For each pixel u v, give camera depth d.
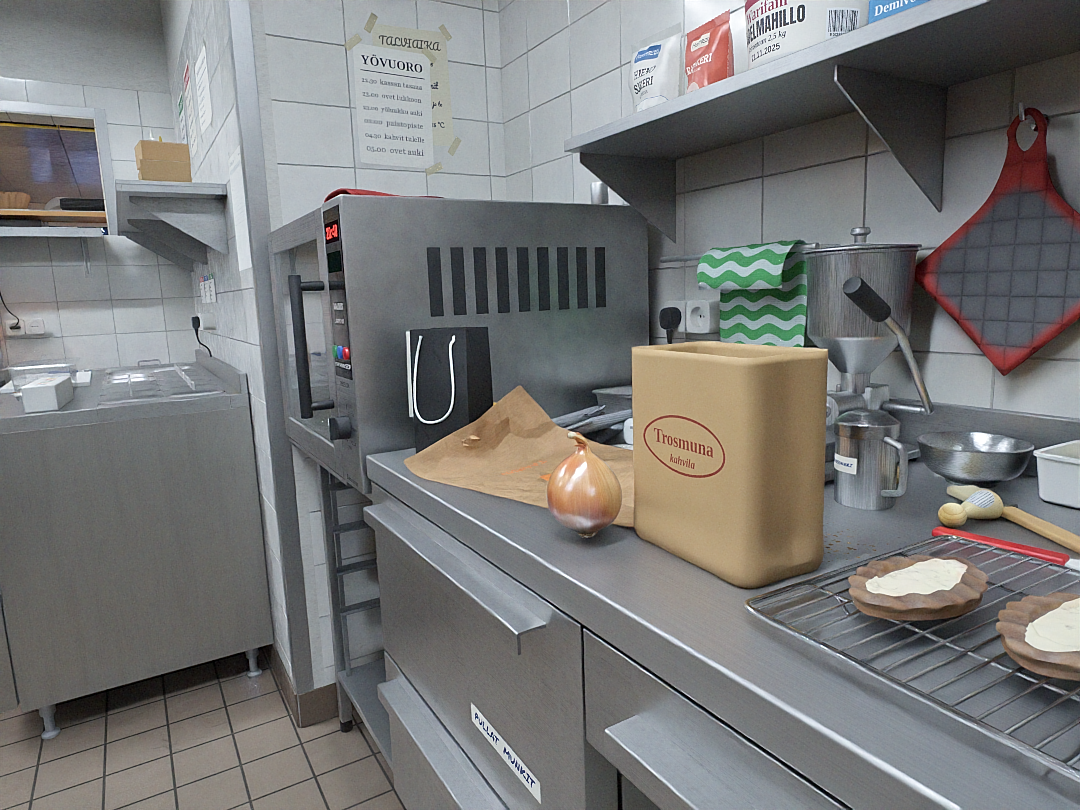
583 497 0.686
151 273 3.107
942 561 0.552
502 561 0.748
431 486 0.951
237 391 2.069
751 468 0.573
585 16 1.616
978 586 0.510
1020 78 0.875
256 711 1.975
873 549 0.667
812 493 0.608
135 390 2.112
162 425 1.915
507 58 1.937
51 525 1.810
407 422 1.212
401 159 1.854
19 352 2.895
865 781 0.382
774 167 1.209
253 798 1.629
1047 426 0.867
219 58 1.816
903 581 0.525
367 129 1.798
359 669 1.839
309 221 1.293
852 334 0.953
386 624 1.179
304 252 1.675
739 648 0.497
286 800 1.618
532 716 0.739
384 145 1.826
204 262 2.546
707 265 1.226
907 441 1.027
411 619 1.058
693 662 0.496
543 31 1.770
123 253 3.044
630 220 1.409
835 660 0.476
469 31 1.914
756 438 0.569
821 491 0.613
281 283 1.643
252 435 2.040
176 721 1.943
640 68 1.249
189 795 1.648
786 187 1.192
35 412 1.800
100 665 1.905
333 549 1.786
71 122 2.964
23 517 1.777
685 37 1.354
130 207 2.259
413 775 1.141
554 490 0.704
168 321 3.163
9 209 2.945
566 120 1.727
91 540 1.860
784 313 1.172
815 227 1.152
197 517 1.988
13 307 2.868
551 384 1.357
